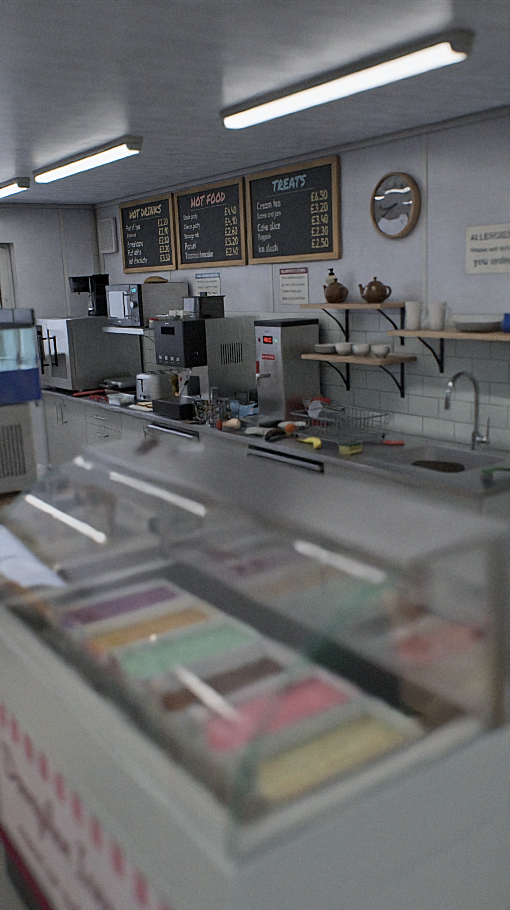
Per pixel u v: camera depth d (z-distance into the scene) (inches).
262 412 179.03
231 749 60.02
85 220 256.77
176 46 89.57
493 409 141.36
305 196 172.73
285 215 179.27
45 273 252.08
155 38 86.34
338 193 164.42
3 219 242.19
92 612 85.97
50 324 240.64
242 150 162.91
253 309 195.89
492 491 117.44
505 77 110.41
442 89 116.06
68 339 231.91
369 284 152.13
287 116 130.71
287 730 61.10
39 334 249.19
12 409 119.67
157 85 106.77
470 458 141.12
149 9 77.16
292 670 69.83
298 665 72.38
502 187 132.89
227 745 60.58
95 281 243.57
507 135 130.55
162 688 70.03
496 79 111.35
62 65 95.29
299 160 172.54
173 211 218.18
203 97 114.81
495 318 137.92
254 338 193.80
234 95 114.37
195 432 184.06
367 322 163.77
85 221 256.82
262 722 63.97
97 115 124.02
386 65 95.73
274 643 75.10
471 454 140.85
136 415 201.64
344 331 168.31
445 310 139.93
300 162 173.09
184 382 197.33
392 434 159.65
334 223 166.12
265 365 175.24
